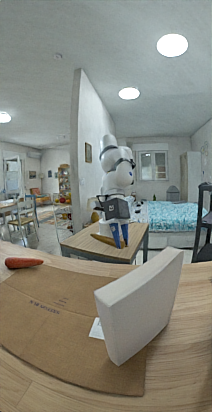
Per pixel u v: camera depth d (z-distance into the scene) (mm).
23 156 4916
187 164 4190
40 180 6142
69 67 1381
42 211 4702
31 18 467
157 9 534
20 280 293
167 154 5152
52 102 2253
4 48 688
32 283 293
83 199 1716
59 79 1605
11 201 2309
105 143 575
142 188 5426
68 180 5910
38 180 5994
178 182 5161
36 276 327
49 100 2156
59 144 5603
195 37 795
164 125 3900
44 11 441
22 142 4449
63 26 690
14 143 4354
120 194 487
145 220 1960
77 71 1450
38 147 5598
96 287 311
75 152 1564
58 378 68
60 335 155
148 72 1593
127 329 104
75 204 1629
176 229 1860
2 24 378
